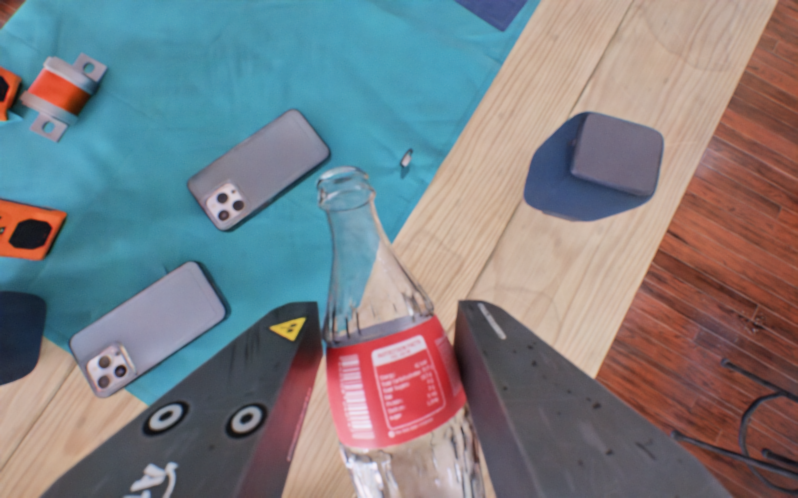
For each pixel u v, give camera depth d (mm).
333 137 329
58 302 303
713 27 356
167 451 56
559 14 355
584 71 346
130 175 321
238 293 307
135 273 308
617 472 53
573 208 276
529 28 352
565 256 318
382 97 337
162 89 334
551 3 357
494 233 320
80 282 306
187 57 339
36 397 292
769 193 1120
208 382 71
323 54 343
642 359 1036
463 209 323
